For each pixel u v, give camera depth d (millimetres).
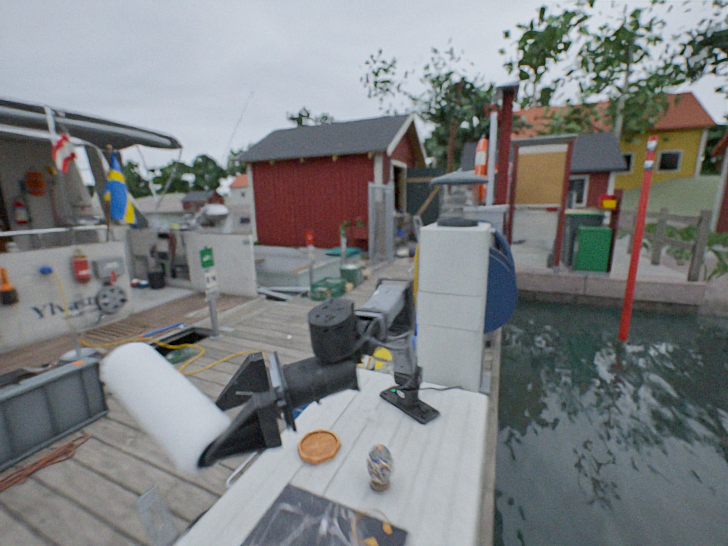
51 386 1625
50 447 1617
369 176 7250
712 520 1659
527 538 1583
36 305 2806
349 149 7142
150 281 4465
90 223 4579
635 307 4818
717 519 1663
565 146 4795
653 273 5081
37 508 1284
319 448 808
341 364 455
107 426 1752
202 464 409
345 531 611
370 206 4975
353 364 462
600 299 4953
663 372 3061
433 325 1163
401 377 927
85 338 2910
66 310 2816
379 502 675
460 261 1080
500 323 1640
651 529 1618
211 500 1307
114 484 1389
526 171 5057
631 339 3781
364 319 598
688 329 4043
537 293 5288
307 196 7987
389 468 681
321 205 7896
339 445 817
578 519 1673
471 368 1139
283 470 755
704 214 4349
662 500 1771
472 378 1148
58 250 2919
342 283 4088
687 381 2907
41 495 1341
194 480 1403
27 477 1431
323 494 695
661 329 4054
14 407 1504
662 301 4630
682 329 4045
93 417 1791
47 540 1171
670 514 1693
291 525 623
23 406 1533
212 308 2815
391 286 720
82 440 1650
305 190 7993
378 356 2491
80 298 3098
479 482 729
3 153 4301
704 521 1654
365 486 710
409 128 8651
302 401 436
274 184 8323
